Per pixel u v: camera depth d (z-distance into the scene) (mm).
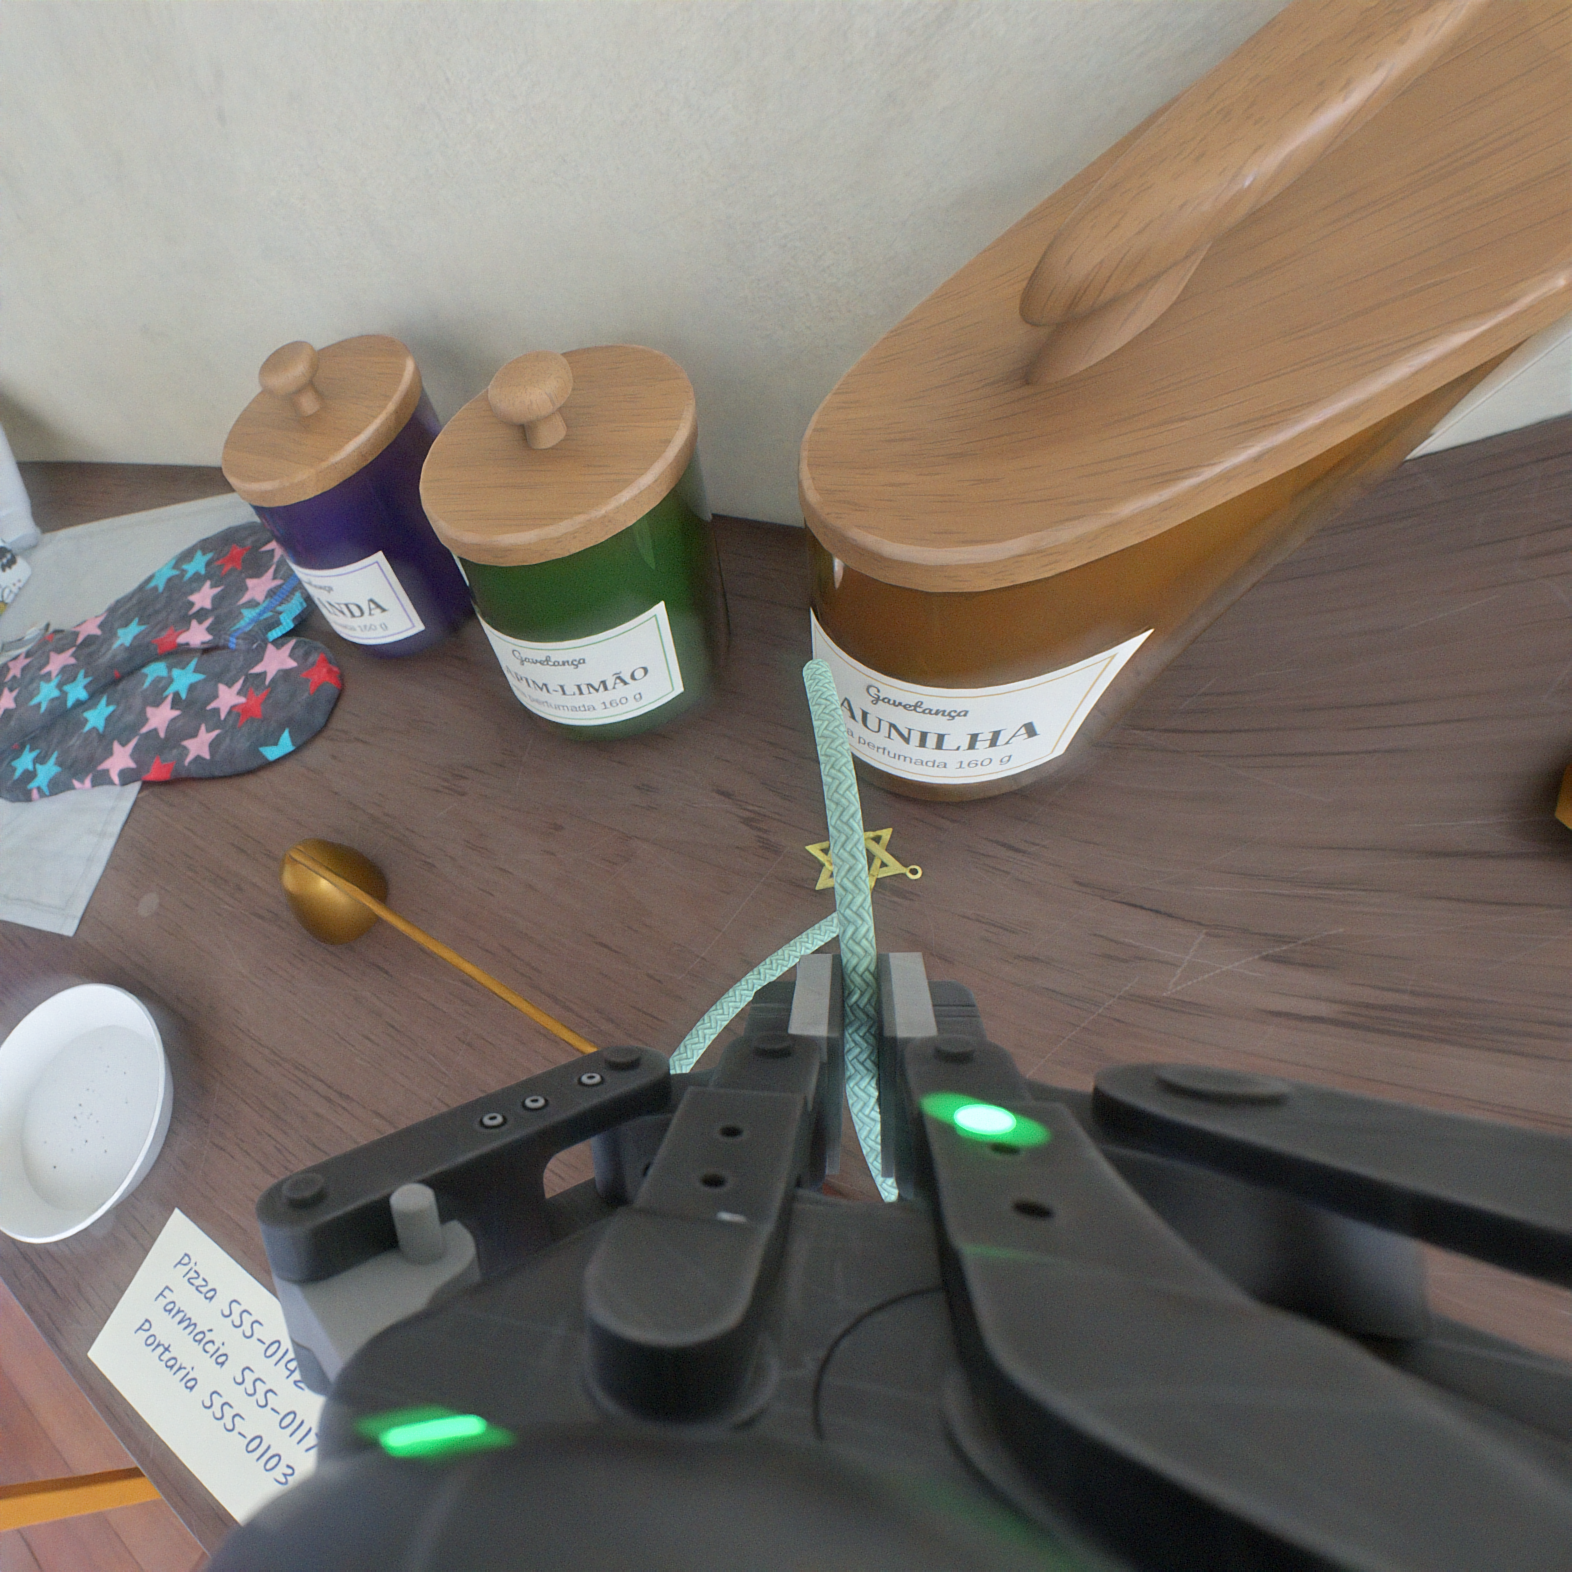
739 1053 107
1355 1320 79
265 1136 286
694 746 264
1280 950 181
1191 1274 55
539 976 260
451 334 291
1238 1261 79
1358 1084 172
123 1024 331
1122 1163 81
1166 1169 79
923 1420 53
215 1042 313
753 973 210
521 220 239
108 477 542
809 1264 69
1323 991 177
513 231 243
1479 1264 163
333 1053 285
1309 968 179
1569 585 195
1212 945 184
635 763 272
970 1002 116
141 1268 289
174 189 308
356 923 292
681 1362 54
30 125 336
